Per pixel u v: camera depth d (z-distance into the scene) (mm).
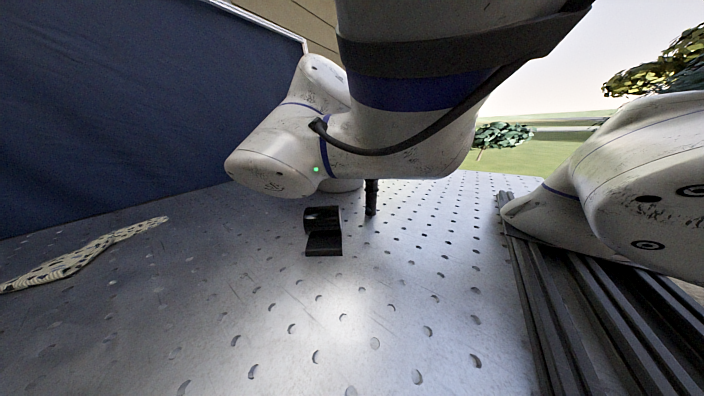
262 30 669
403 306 214
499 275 249
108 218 492
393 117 90
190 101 588
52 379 165
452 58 57
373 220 408
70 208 483
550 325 168
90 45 410
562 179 251
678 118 143
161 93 528
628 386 140
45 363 178
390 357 168
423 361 164
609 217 115
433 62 59
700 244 95
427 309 209
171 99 549
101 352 184
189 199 601
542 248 294
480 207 441
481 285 235
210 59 586
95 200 503
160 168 590
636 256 115
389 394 145
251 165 128
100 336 199
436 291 230
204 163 687
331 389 150
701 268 99
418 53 57
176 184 642
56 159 432
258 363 169
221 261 305
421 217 409
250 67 681
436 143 111
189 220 455
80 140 453
